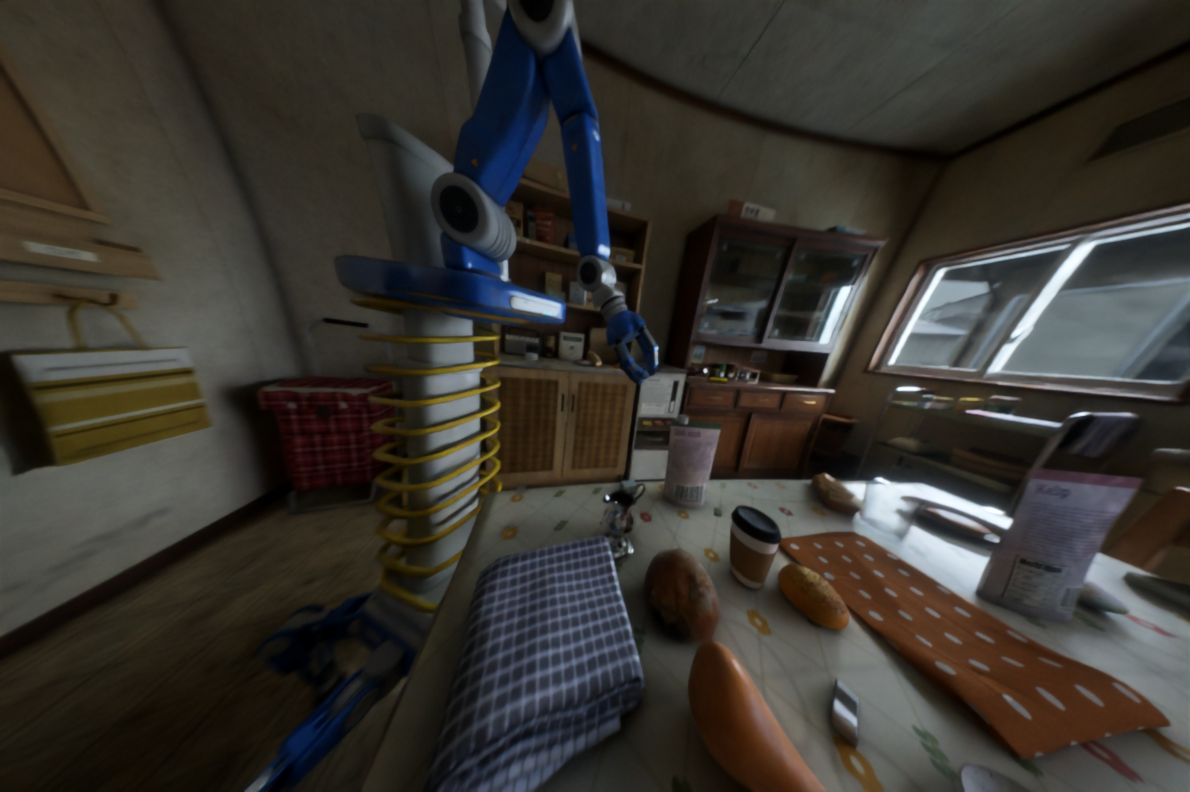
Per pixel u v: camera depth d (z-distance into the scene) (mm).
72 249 978
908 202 2280
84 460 1020
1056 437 1551
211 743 831
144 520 1181
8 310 961
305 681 904
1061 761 363
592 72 1582
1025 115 1995
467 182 531
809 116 1840
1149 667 494
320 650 821
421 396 676
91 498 1083
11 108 991
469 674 260
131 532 1163
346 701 662
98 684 954
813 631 405
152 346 1152
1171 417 1612
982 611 497
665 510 581
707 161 1829
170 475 1214
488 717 237
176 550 1264
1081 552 504
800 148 1965
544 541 467
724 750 262
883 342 2396
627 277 1868
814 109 1799
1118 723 401
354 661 931
